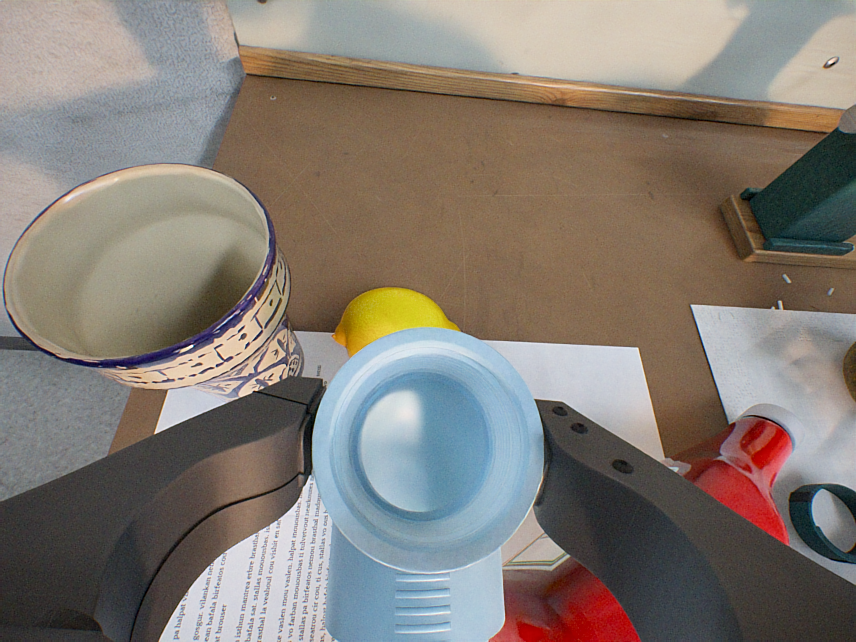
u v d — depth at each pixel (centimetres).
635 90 35.7
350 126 33.1
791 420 21.6
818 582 5.2
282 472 7.6
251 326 13.0
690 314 27.9
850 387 24.1
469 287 27.1
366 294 21.0
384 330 19.7
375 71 34.2
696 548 5.6
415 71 34.1
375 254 27.6
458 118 34.9
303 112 33.4
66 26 34.3
